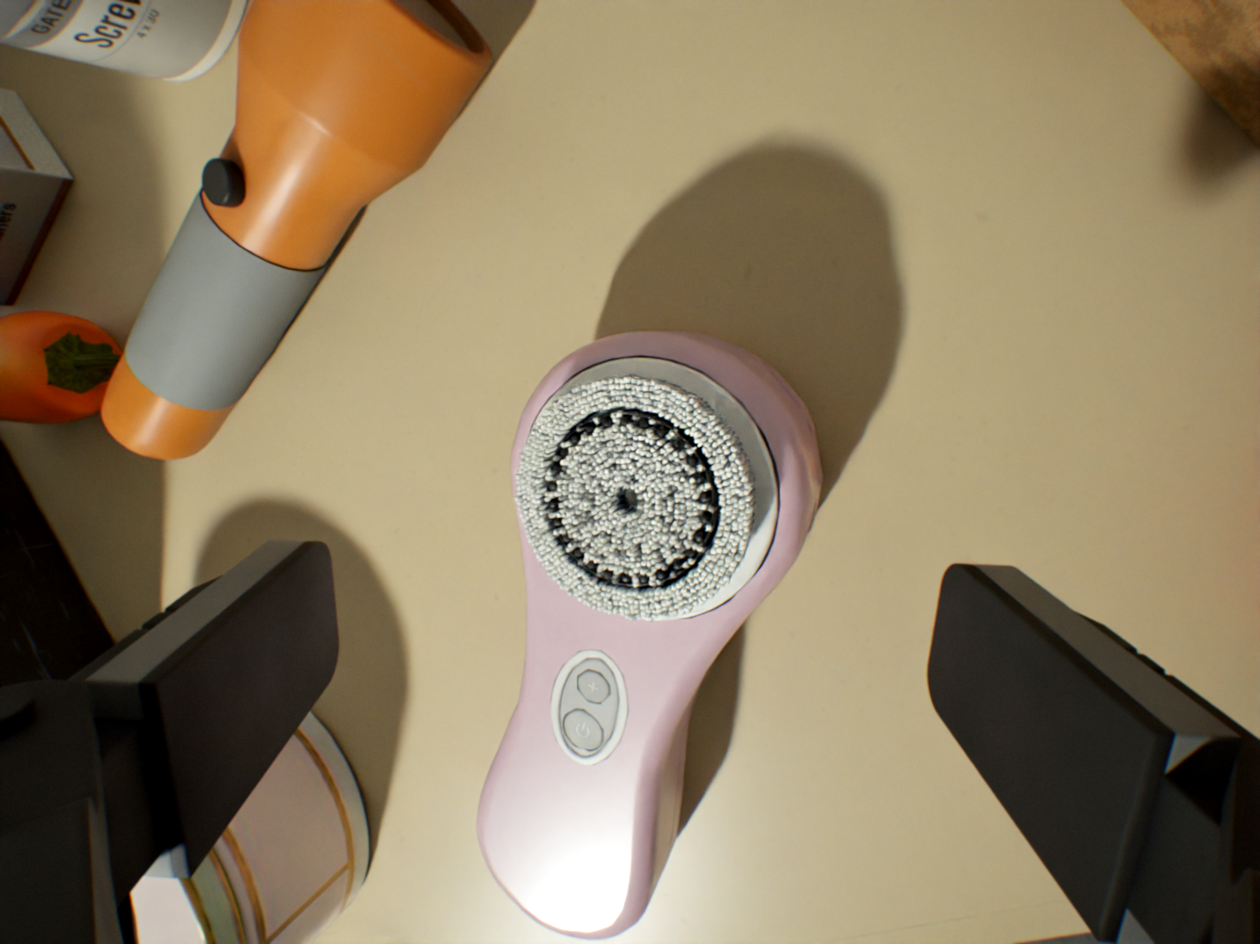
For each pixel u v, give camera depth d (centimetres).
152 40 19.1
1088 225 12.6
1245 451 12.2
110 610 29.0
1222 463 12.4
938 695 9.3
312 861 21.7
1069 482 13.4
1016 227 13.1
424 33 13.9
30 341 22.3
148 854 6.3
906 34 13.3
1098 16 12.1
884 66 13.6
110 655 7.3
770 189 14.9
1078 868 6.4
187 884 18.6
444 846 22.7
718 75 15.0
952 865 15.6
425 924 23.7
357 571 22.3
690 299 16.1
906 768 15.7
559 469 14.0
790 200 14.8
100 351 24.2
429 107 15.3
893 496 14.9
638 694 15.0
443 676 21.4
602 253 16.8
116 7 17.6
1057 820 6.7
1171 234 12.1
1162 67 11.8
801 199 14.7
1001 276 13.3
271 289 18.2
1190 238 12.0
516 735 16.7
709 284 15.8
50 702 5.7
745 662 17.0
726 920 18.5
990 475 14.0
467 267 18.5
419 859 23.3
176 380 19.7
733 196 15.2
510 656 20.1
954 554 14.5
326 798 22.7
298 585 8.8
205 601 7.6
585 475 13.7
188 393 20.1
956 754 15.2
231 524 24.6
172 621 7.2
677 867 18.9
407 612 21.6
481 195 18.0
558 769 16.3
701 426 12.5
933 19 13.1
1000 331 13.5
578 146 16.6
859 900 16.7
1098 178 12.4
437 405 19.8
